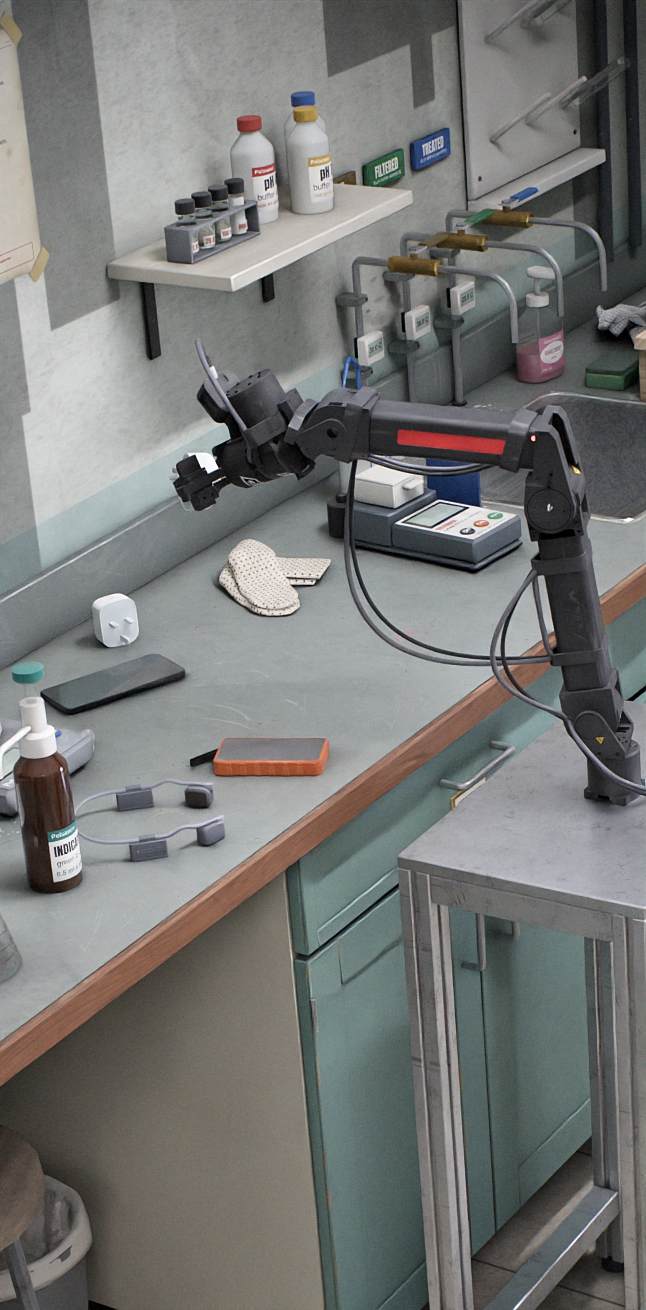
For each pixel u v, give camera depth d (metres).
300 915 3.294
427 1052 3.353
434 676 3.543
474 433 3.146
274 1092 3.435
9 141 3.510
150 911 3.057
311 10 3.986
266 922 3.323
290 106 3.989
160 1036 3.507
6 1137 3.210
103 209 3.690
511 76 4.432
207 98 3.827
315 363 4.164
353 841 3.355
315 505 4.113
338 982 3.381
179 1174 3.594
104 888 3.113
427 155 4.285
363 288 4.231
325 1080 3.400
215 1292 3.650
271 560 3.846
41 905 3.089
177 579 3.901
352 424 3.166
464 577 3.823
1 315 3.563
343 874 3.350
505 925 3.713
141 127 3.722
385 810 3.402
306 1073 3.395
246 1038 3.423
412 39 4.211
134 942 3.001
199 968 3.418
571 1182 4.130
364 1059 3.475
